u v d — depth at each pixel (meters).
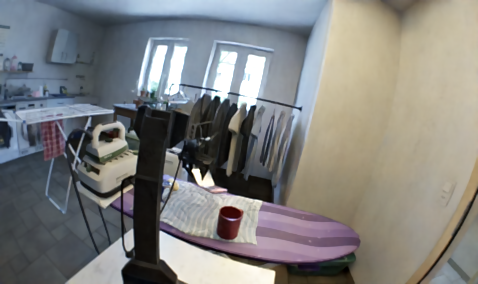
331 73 1.208
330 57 1.184
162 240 0.429
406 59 1.045
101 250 0.778
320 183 1.376
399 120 1.110
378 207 1.130
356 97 1.232
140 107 0.234
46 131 0.684
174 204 0.634
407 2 0.874
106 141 0.564
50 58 1.256
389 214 0.980
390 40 1.114
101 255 0.270
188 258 0.400
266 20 2.179
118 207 0.488
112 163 0.551
